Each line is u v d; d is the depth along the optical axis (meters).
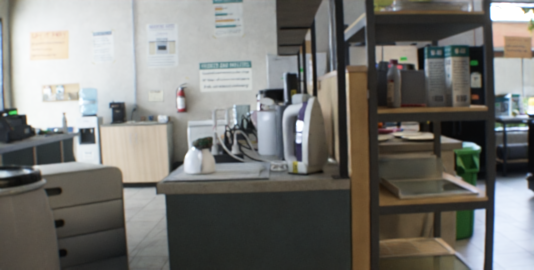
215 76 8.480
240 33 8.440
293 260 2.050
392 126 4.560
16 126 4.337
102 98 8.513
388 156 2.831
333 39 2.984
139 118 8.530
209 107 8.514
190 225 2.044
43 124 8.543
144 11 8.426
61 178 2.623
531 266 3.837
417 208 2.117
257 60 8.466
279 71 7.684
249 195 2.035
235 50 8.458
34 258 1.842
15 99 8.520
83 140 8.251
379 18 2.073
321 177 2.073
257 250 2.048
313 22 3.484
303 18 3.086
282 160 2.605
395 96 2.225
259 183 2.032
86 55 8.472
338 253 2.047
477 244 4.522
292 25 3.396
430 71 2.240
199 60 8.470
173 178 2.103
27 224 1.833
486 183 2.125
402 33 2.449
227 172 2.220
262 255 2.049
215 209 2.039
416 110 2.095
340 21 2.009
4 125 3.991
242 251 2.049
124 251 2.867
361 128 2.068
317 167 2.173
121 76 8.491
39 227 1.881
